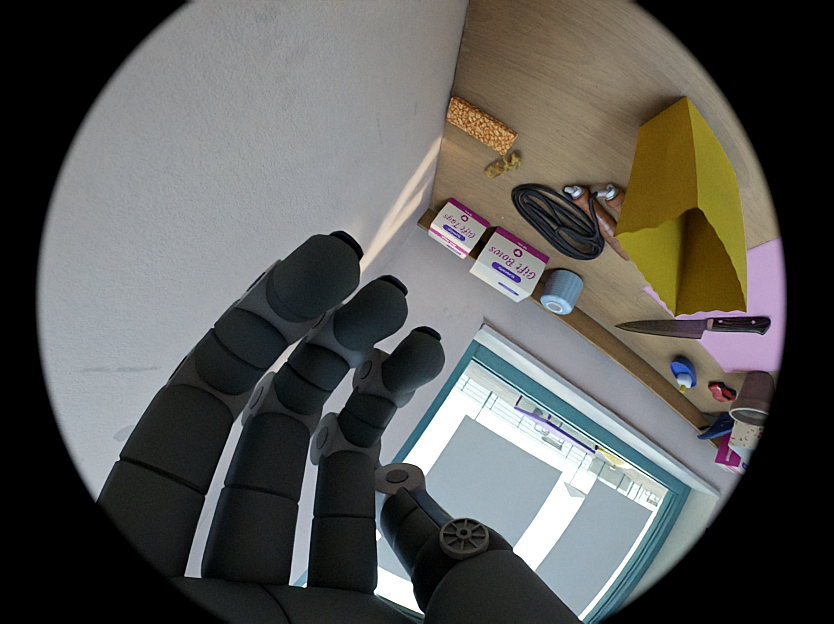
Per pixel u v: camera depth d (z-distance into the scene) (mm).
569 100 236
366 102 205
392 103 237
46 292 63
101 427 121
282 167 176
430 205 627
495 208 492
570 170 317
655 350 501
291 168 185
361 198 318
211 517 451
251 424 81
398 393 108
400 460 641
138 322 130
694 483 529
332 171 233
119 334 118
